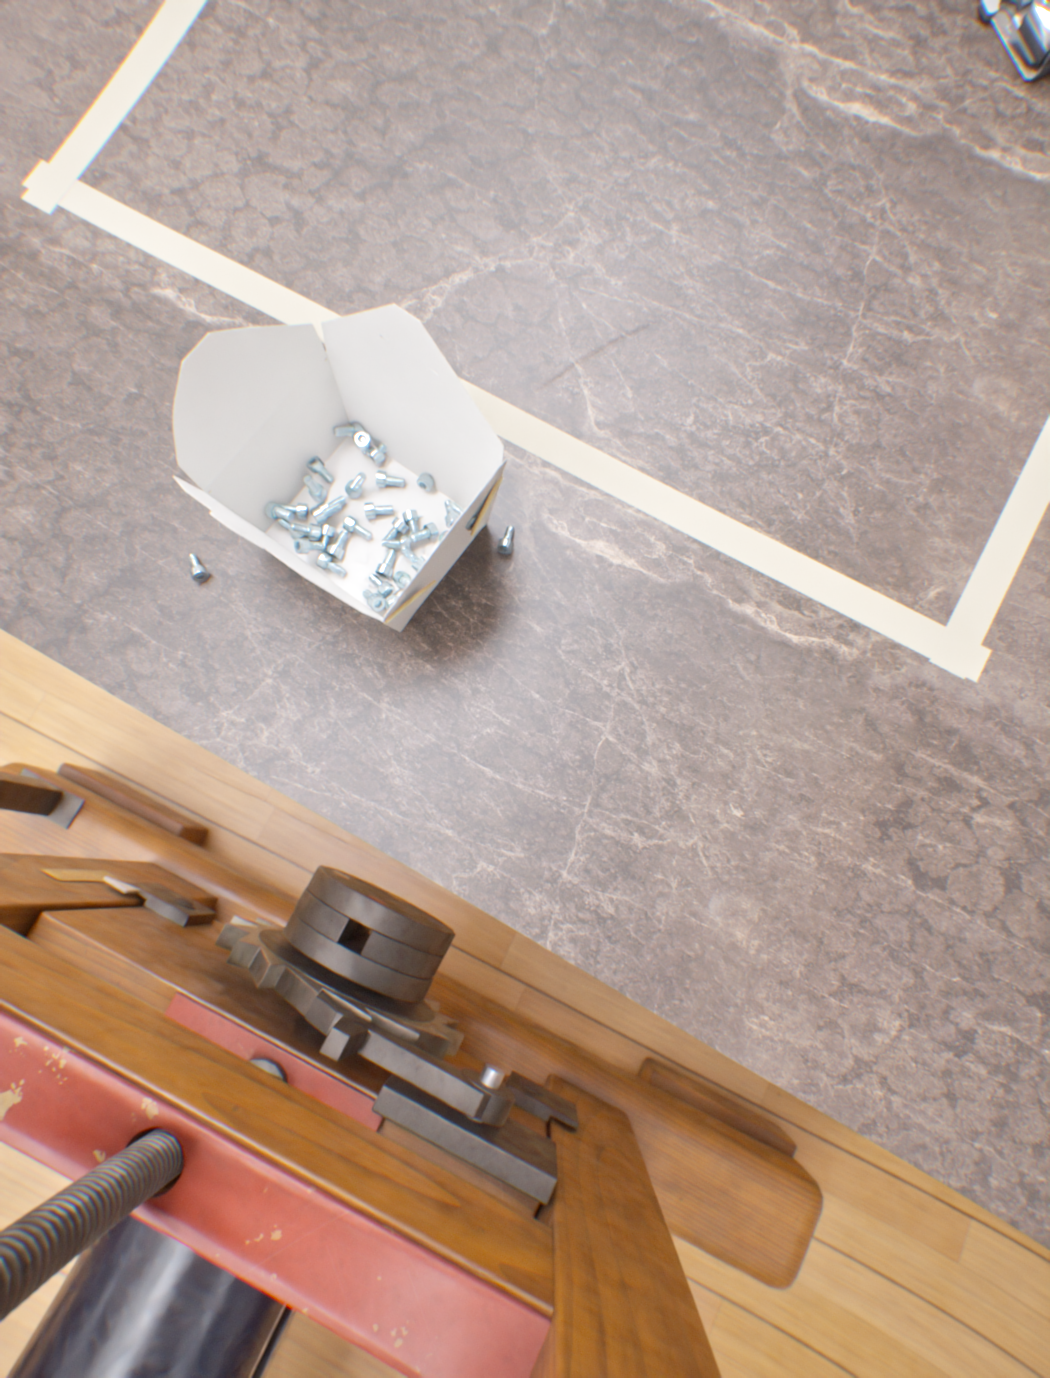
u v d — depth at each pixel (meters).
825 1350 1.206
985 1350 1.209
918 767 0.510
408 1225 0.498
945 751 0.512
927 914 0.491
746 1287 1.223
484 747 0.513
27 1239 0.368
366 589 0.530
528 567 0.539
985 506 0.546
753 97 0.616
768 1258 1.035
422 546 0.542
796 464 0.553
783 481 0.550
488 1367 0.473
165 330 0.577
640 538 0.543
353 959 0.771
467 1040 1.091
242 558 0.541
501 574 0.538
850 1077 0.472
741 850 0.499
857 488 0.549
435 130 0.612
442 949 0.827
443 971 1.319
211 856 1.208
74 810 1.153
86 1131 0.500
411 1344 0.475
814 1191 1.058
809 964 0.485
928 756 0.511
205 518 0.547
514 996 1.311
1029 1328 1.215
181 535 0.545
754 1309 1.217
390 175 0.603
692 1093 1.187
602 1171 0.778
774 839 0.501
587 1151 0.818
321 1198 0.492
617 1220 0.669
